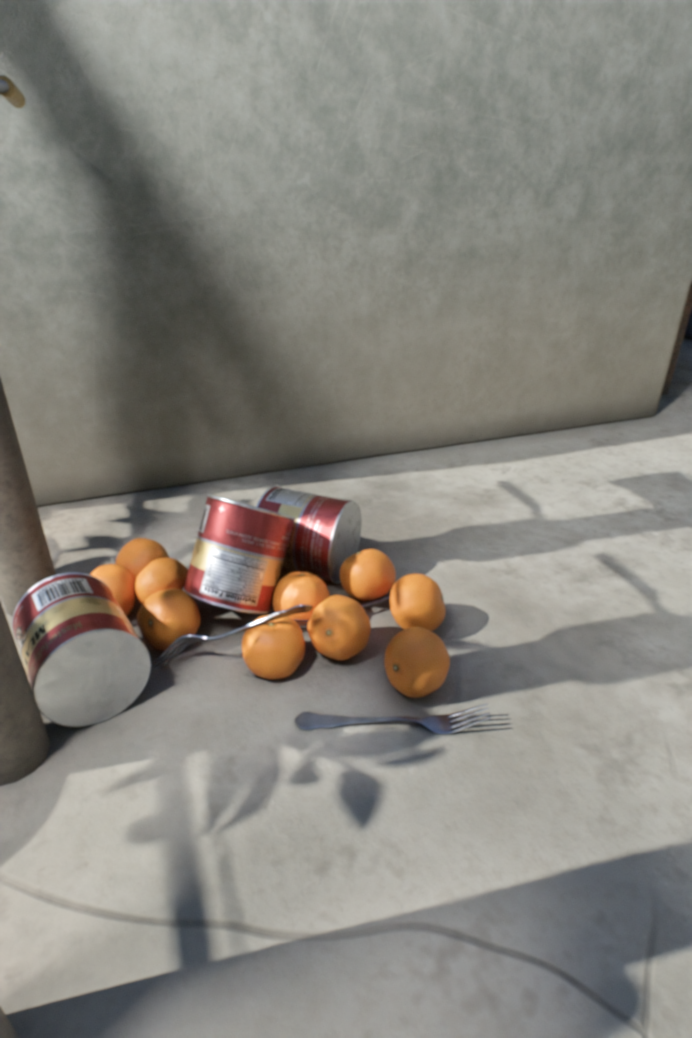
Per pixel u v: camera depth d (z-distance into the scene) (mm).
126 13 642
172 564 626
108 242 735
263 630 546
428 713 524
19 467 582
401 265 867
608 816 437
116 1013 335
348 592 648
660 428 1117
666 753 484
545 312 981
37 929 373
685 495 880
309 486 913
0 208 684
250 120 723
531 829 429
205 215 755
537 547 758
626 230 958
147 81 674
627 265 989
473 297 927
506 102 808
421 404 986
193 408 867
